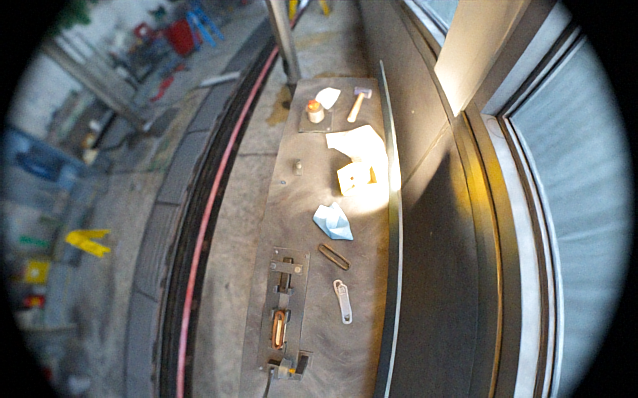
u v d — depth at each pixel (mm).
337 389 469
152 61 4099
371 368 482
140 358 1325
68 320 1574
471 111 352
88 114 2922
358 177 727
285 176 782
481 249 313
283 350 511
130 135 2735
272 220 720
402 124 946
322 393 469
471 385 225
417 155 735
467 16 266
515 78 215
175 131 2485
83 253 1989
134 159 2484
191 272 1480
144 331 1441
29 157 2603
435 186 565
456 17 307
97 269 1821
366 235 648
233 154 1997
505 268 241
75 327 1484
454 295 384
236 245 1649
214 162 2024
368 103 875
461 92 368
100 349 1370
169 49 4810
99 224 2126
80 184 2769
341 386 471
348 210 690
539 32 126
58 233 2386
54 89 1903
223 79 2721
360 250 632
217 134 2159
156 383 1126
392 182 638
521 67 191
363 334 530
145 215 1977
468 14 260
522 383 138
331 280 610
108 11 2329
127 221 2009
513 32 172
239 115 2264
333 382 480
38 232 1987
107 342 1404
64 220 2476
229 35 3878
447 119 467
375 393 432
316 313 577
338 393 463
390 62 1125
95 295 1672
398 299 454
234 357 1280
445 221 486
